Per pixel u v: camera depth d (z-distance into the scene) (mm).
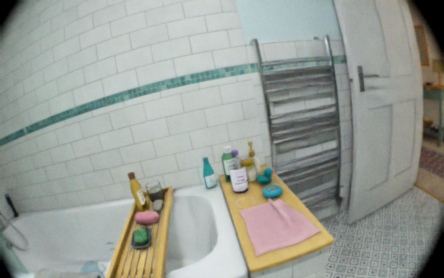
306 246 581
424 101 2063
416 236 862
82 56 982
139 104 1097
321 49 1124
